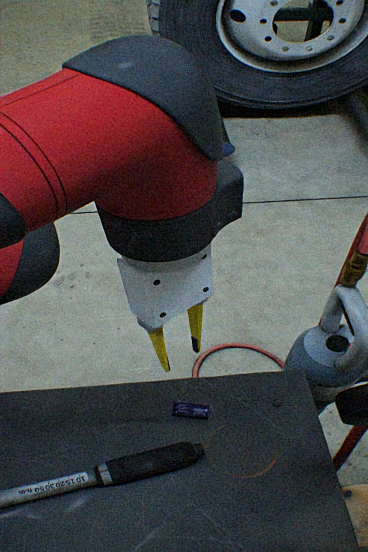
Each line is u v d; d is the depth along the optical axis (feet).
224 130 7.692
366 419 1.687
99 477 2.151
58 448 2.314
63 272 6.570
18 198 0.960
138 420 2.402
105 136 1.016
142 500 2.181
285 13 7.939
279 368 5.798
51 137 0.968
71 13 10.849
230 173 1.426
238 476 2.250
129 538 2.084
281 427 2.390
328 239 6.974
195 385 2.515
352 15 6.915
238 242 6.916
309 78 7.891
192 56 1.107
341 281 2.628
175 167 1.177
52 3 11.155
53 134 0.970
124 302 6.308
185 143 1.143
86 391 2.487
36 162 0.959
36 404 2.441
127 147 1.049
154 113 1.056
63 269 6.599
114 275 6.553
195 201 1.295
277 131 8.381
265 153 8.036
